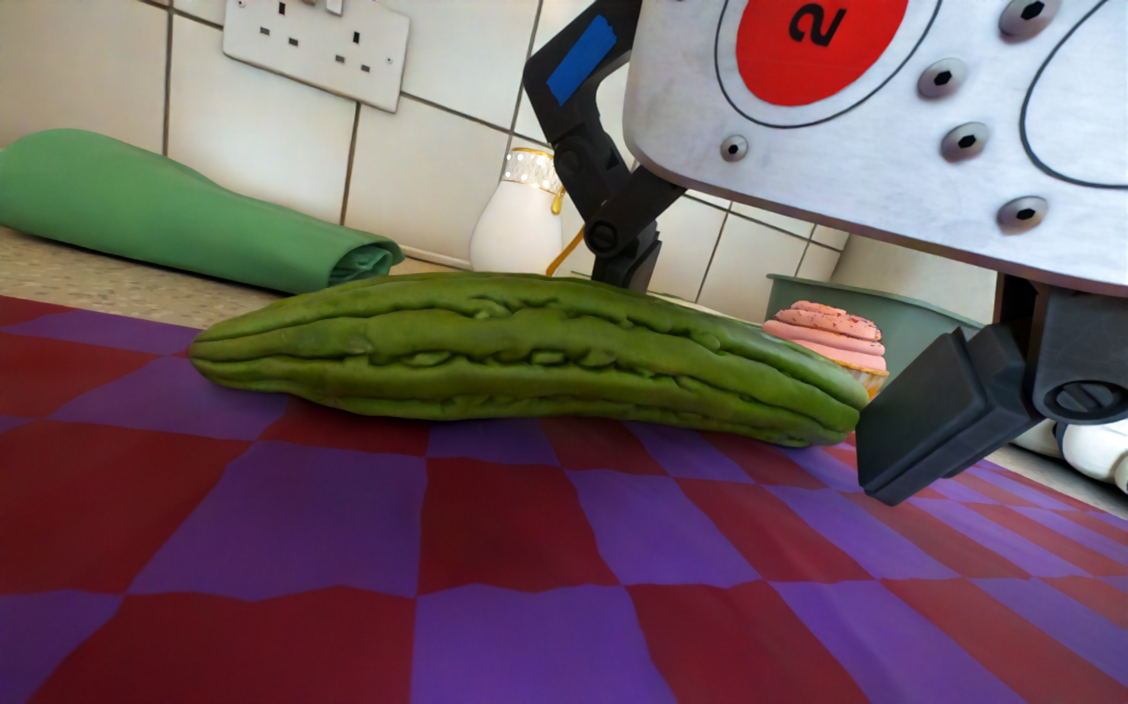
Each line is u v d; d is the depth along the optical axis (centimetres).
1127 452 18.1
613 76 41.7
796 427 10.9
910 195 6.0
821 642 5.4
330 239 15.6
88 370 7.1
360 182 38.6
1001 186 5.4
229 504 5.1
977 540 10.0
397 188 39.5
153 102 33.0
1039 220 5.4
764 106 6.3
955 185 5.7
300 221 16.0
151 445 5.7
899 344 32.7
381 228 40.2
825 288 35.5
